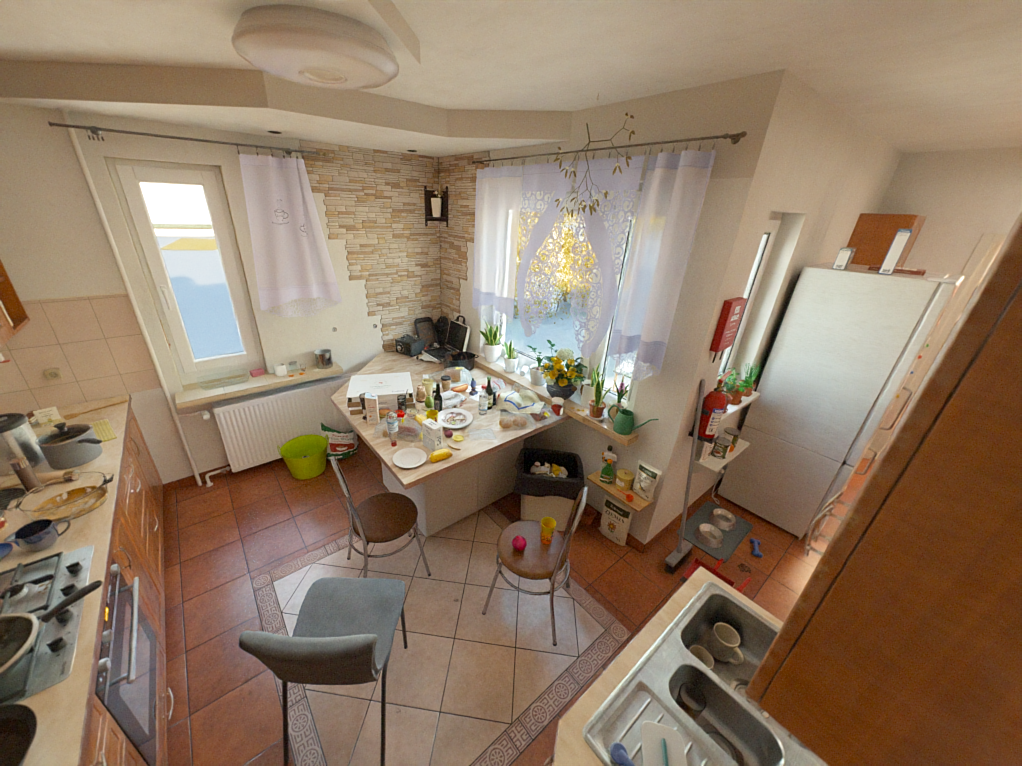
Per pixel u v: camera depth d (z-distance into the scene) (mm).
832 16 1085
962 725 406
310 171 2782
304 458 3018
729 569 2498
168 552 2460
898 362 2139
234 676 1836
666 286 1927
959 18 1069
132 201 2352
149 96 1777
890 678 446
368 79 1236
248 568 2377
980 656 383
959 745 411
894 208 3216
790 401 2578
